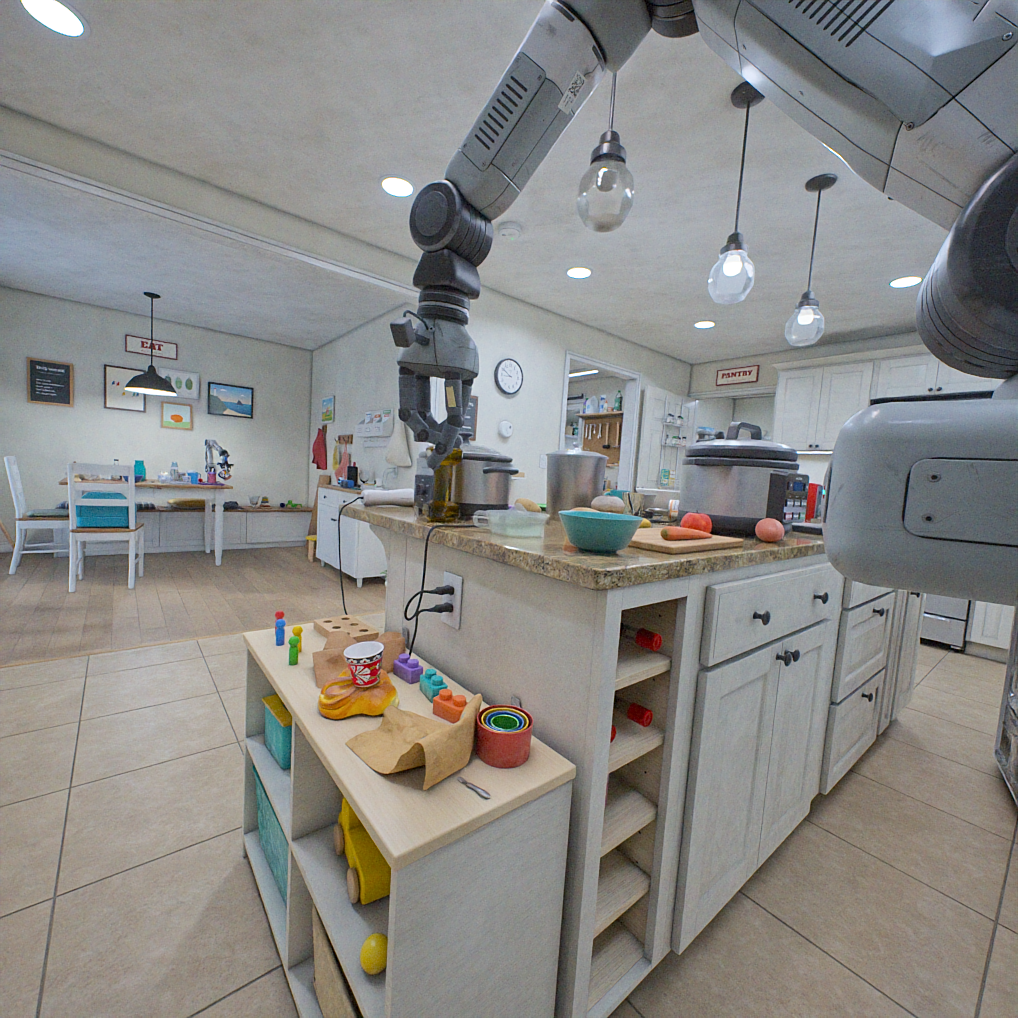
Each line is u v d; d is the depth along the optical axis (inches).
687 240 106.59
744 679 39.26
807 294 84.35
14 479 145.33
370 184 93.05
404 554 47.64
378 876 29.82
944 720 89.10
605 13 15.90
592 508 49.76
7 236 127.24
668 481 197.50
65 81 71.73
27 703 74.75
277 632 44.18
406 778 26.58
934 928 45.59
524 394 154.81
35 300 173.59
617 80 65.19
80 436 185.10
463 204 19.32
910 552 7.37
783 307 141.83
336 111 74.29
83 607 120.99
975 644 128.41
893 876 51.55
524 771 27.89
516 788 26.34
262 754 44.91
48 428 179.22
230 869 47.11
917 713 91.30
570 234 107.26
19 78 71.72
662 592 31.43
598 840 29.71
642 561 30.47
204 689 82.82
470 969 25.18
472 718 28.62
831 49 12.20
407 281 125.39
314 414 233.77
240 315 184.98
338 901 30.36
